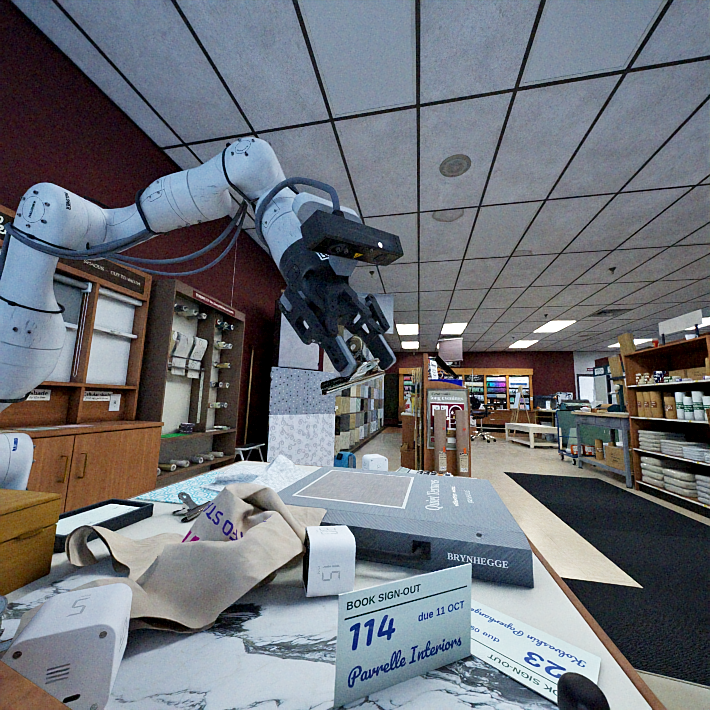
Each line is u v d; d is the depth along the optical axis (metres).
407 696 0.232
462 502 0.543
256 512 0.430
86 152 1.983
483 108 2.115
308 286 0.340
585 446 5.237
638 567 1.921
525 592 0.371
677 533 2.464
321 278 0.360
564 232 3.596
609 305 6.123
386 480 0.677
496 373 11.368
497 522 0.455
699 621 1.445
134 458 1.913
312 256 0.348
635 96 2.005
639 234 3.593
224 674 0.246
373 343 0.365
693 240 3.696
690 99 2.015
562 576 1.806
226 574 0.312
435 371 3.563
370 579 0.389
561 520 2.691
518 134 2.310
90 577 0.371
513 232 3.631
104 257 0.489
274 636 0.287
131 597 0.262
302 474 0.842
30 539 0.362
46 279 0.457
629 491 3.688
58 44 1.797
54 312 0.479
